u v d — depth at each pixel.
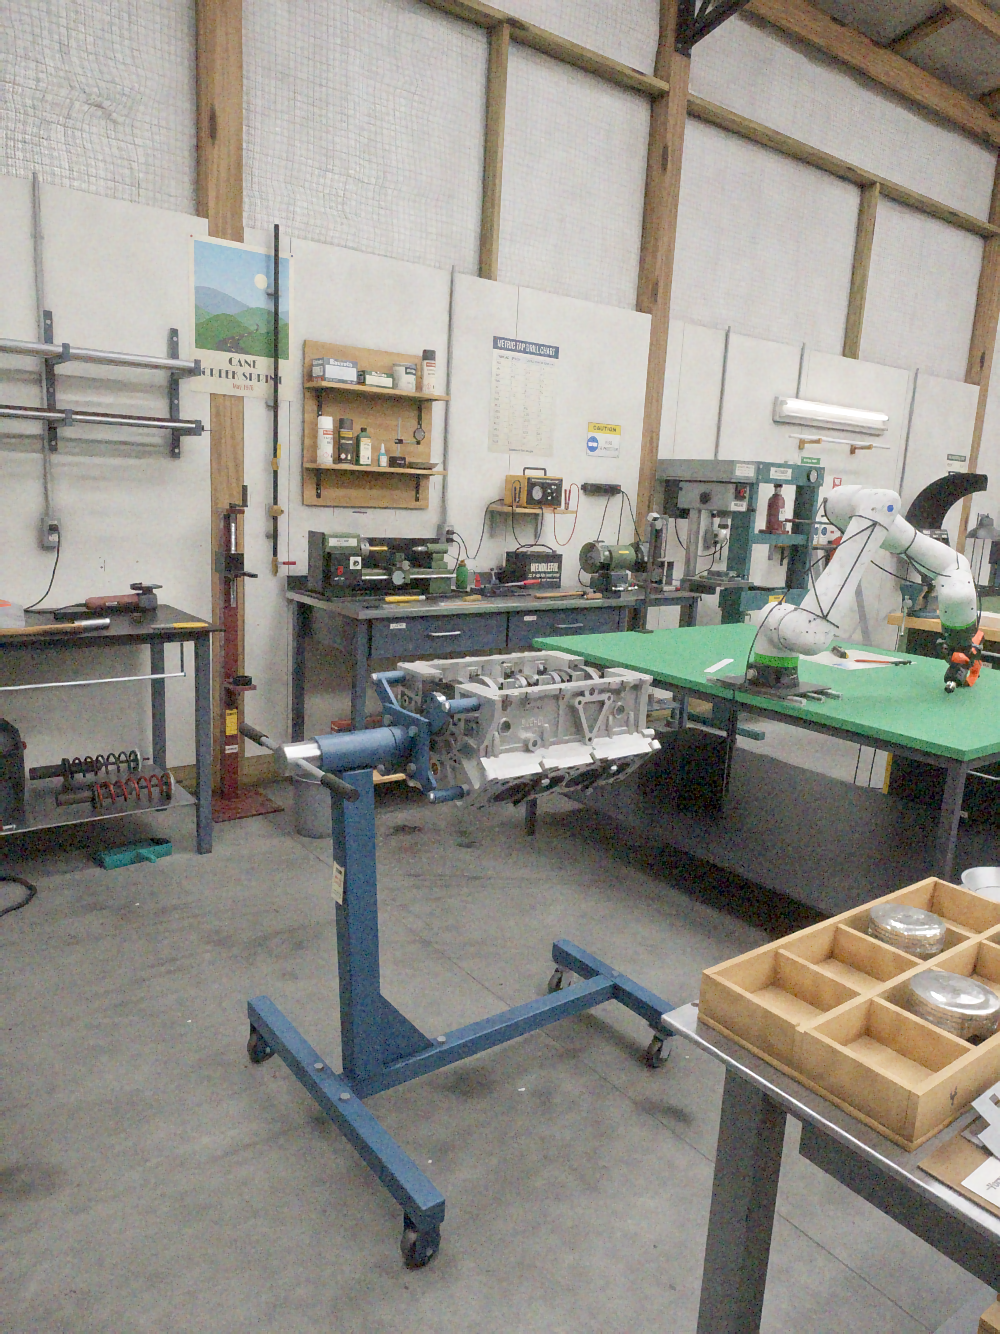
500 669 2.220
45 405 3.420
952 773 2.359
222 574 3.813
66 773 3.525
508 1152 1.995
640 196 5.122
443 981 2.663
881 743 2.510
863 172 6.052
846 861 3.108
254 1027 2.263
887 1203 0.853
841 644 3.932
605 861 3.582
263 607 4.104
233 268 3.752
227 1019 2.424
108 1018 2.401
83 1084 2.142
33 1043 2.283
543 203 4.718
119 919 2.927
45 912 2.947
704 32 4.856
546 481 4.646
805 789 3.858
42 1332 1.527
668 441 5.426
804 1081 0.856
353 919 1.880
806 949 1.046
